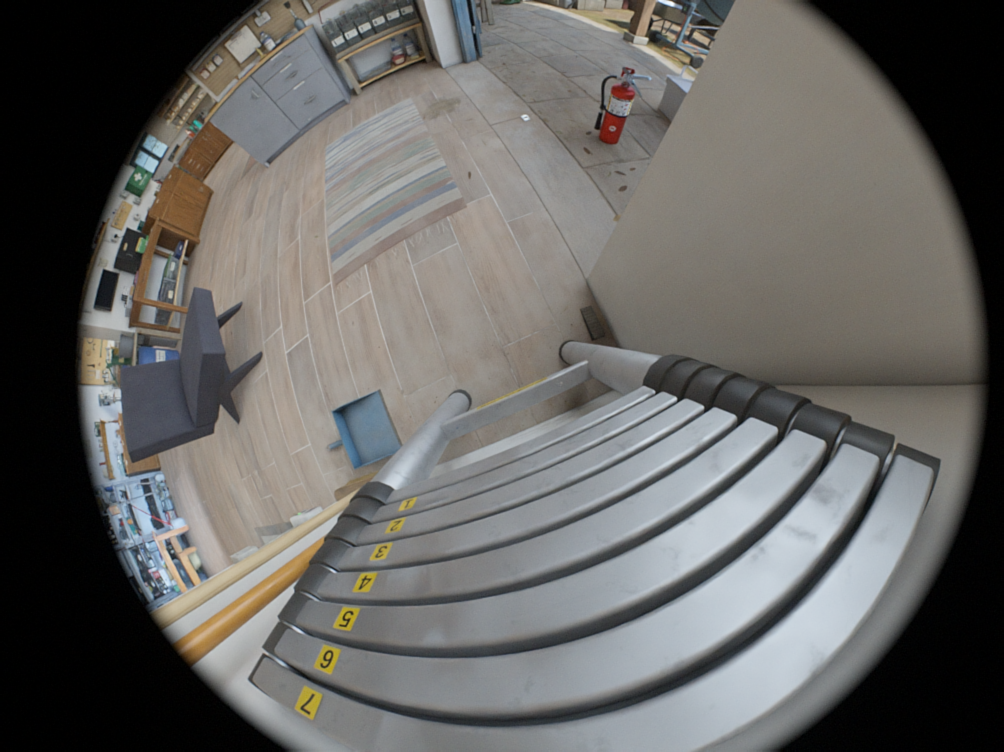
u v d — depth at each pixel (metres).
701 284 0.339
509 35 0.981
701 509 0.096
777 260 0.185
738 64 0.068
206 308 0.538
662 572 0.075
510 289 0.854
